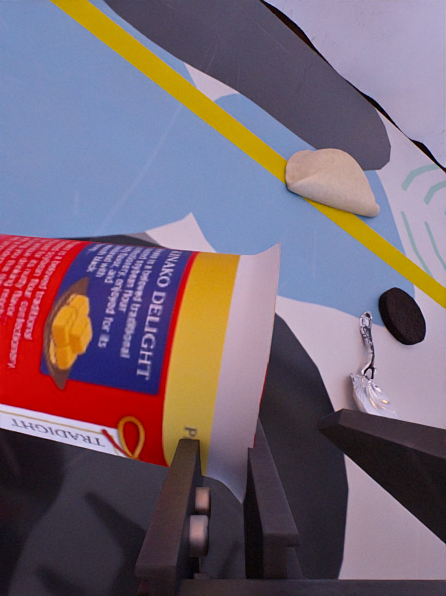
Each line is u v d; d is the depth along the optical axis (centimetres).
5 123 28.0
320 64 58.6
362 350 38.5
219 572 23.8
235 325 10.1
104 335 10.2
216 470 10.8
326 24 58.0
